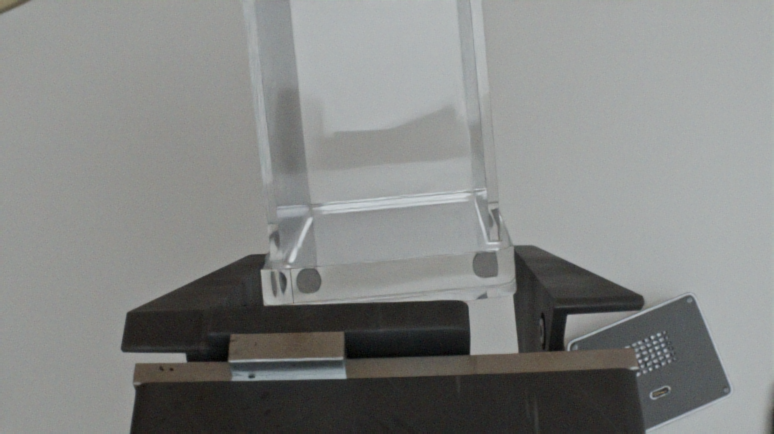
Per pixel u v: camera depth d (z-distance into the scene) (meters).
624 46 0.513
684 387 0.451
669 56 0.510
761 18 0.509
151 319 0.226
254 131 0.524
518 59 0.517
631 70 0.511
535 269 0.268
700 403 0.449
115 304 0.516
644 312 0.458
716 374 0.450
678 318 0.456
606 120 0.508
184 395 0.213
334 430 0.206
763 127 0.500
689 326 0.455
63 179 0.530
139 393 0.214
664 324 0.456
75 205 0.527
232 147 0.524
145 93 0.534
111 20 0.543
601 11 0.517
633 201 0.500
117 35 0.541
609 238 0.498
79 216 0.526
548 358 0.216
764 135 0.499
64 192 0.529
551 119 0.511
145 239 0.520
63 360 0.514
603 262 0.497
